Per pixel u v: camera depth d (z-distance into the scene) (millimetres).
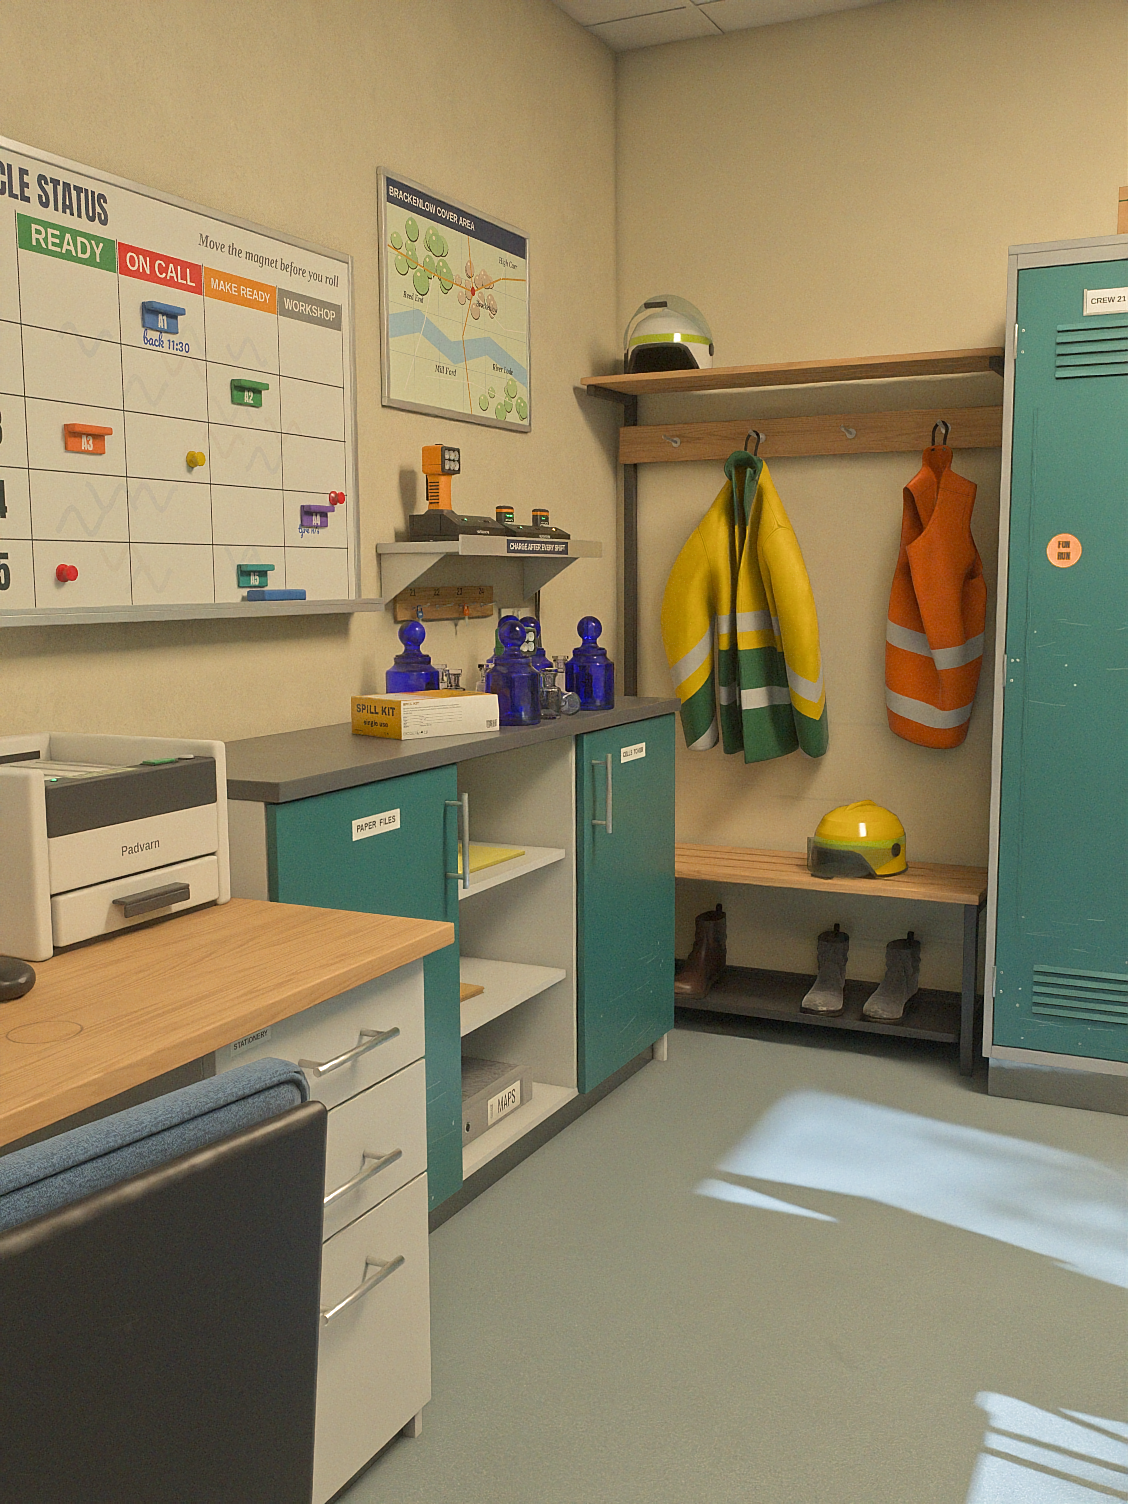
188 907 1945
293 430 2685
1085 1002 3157
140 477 2330
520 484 3533
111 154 2260
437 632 3217
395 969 1860
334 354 2788
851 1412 2058
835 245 3700
